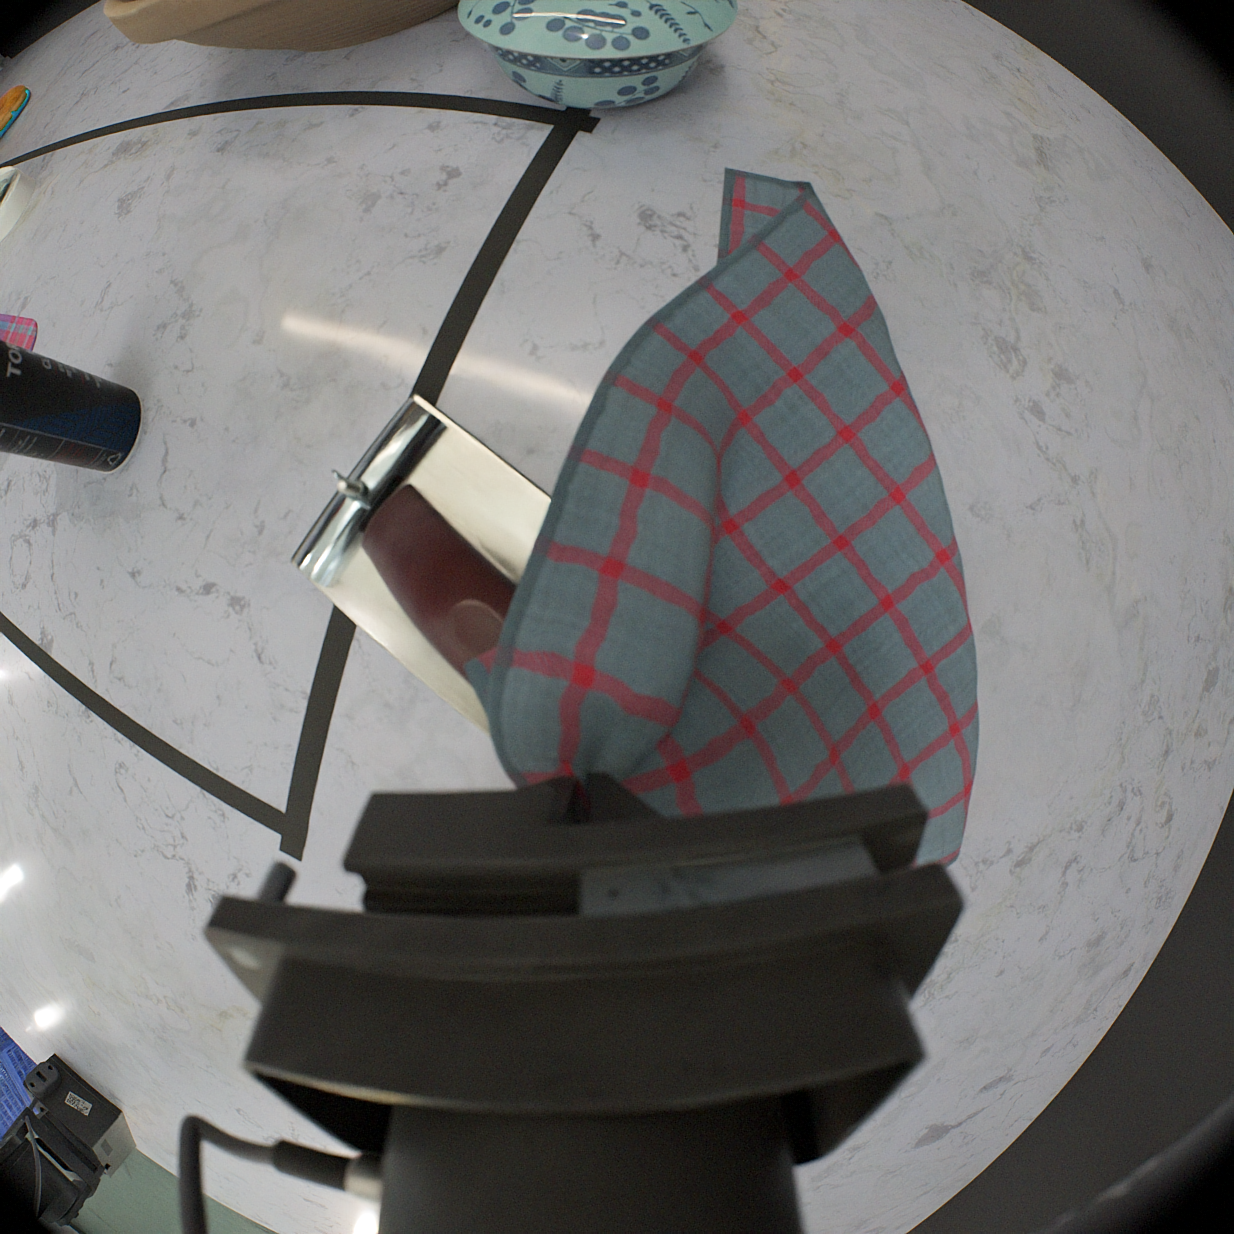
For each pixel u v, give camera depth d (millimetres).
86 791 213
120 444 193
